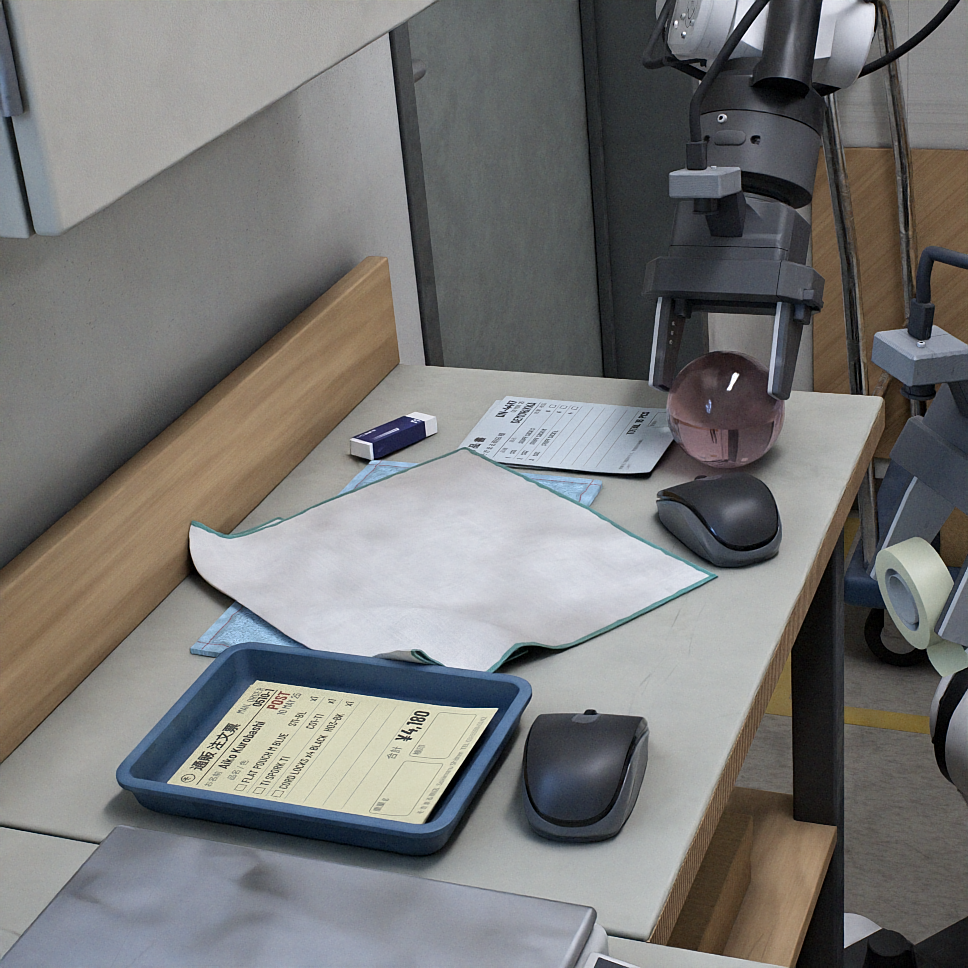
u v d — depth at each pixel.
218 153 1.246
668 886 0.882
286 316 1.359
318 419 1.355
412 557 1.182
